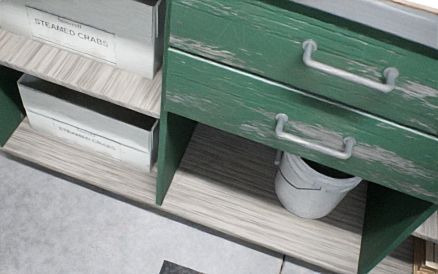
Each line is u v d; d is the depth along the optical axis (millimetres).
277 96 777
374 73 676
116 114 1430
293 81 740
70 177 1406
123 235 1317
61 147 1337
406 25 588
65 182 1393
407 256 1273
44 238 1279
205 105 854
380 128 756
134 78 1010
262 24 675
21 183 1371
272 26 672
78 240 1289
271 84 761
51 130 1326
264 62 730
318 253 1244
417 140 749
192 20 711
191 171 1348
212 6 679
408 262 1262
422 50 619
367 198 1359
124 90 985
